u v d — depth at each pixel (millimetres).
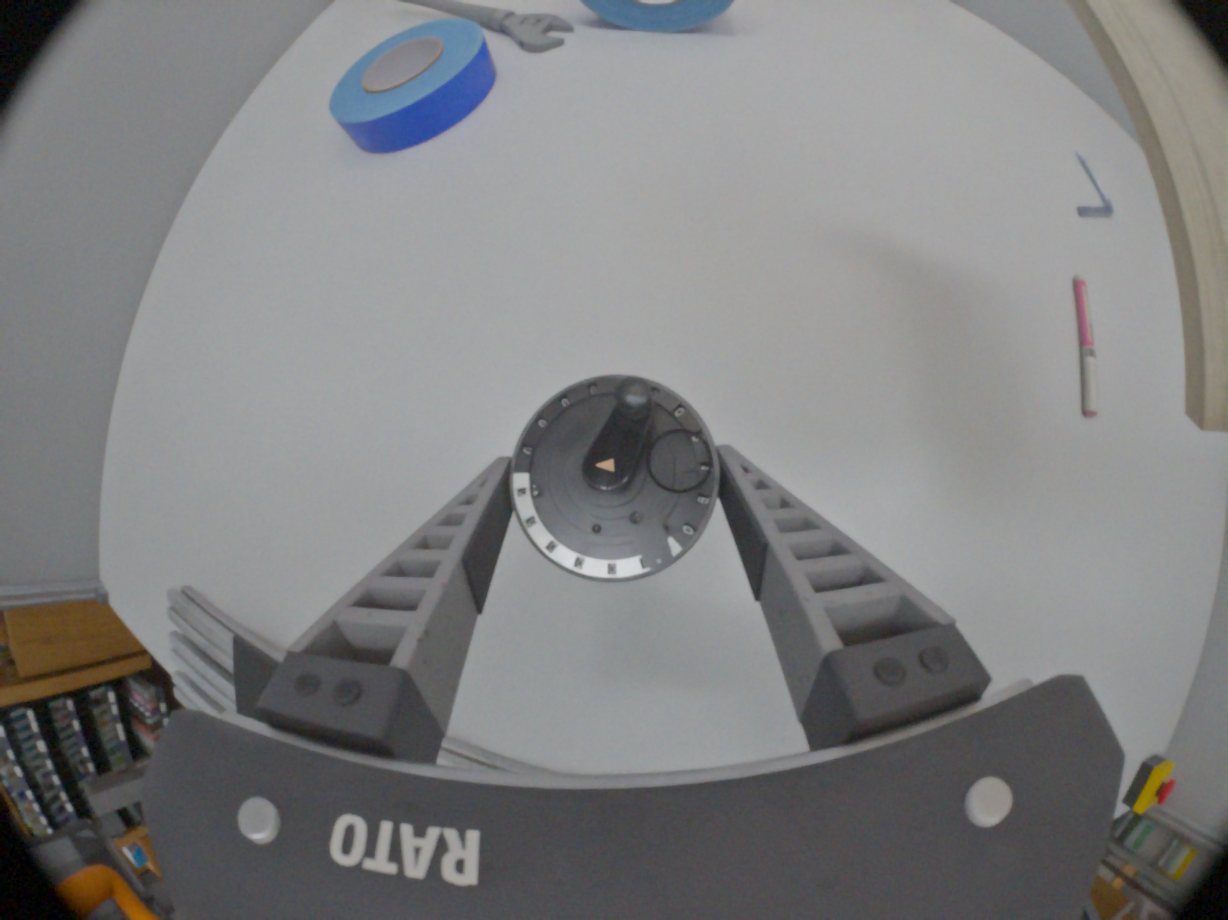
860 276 265
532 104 287
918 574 249
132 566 277
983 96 276
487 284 275
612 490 105
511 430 267
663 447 113
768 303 266
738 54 285
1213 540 218
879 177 271
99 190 169
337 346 278
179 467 280
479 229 279
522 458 117
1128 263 255
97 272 217
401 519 266
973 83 278
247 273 290
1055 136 270
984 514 249
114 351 281
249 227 295
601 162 279
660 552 106
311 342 279
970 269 262
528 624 258
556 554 111
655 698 251
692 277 270
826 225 269
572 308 271
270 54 308
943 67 280
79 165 119
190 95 228
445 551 82
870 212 269
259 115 314
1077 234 260
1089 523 242
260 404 278
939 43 284
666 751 248
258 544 270
